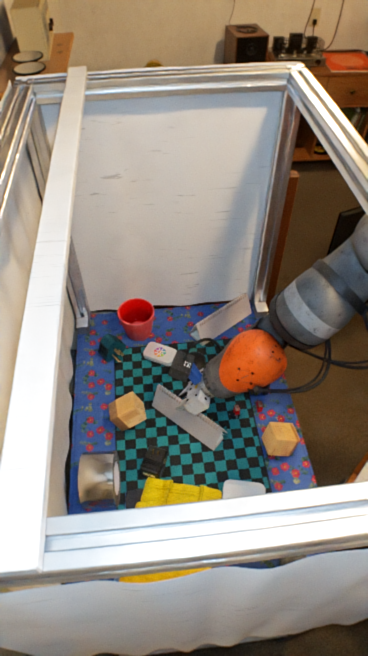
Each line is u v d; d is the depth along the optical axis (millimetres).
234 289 1435
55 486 966
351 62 2808
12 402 376
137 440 1153
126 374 1286
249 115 1003
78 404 1224
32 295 458
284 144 1012
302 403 2016
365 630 1441
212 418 1184
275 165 1053
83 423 1187
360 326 2307
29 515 315
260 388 971
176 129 1009
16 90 842
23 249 898
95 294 1395
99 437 1160
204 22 2804
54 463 994
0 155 681
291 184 1579
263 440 1104
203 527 333
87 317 1382
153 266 1331
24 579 324
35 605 338
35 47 1397
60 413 1101
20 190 919
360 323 2320
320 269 853
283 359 953
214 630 649
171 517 330
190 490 1055
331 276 832
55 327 430
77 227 1192
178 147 1042
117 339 1310
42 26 1355
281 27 2866
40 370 398
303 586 415
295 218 2907
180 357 1073
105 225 1193
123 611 422
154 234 1239
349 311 846
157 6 2708
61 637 548
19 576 307
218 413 1201
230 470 1098
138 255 1290
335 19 2852
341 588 437
